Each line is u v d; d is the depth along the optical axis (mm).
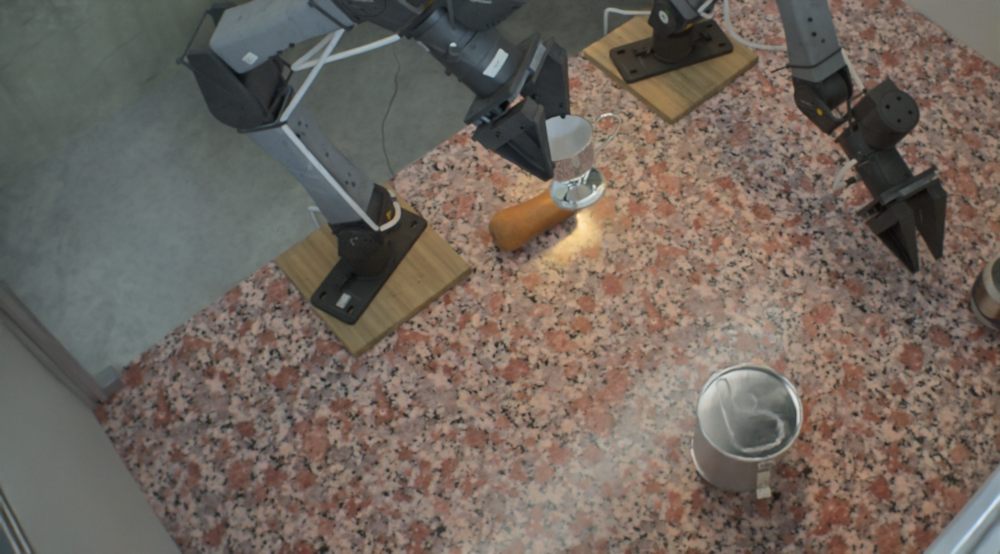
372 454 1204
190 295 2349
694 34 1572
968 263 1351
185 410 1236
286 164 1112
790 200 1416
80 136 2653
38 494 702
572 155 1059
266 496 1170
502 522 1154
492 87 942
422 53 2799
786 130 1491
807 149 1470
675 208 1411
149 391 1251
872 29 1616
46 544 630
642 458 1198
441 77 2744
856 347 1280
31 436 810
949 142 1476
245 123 1046
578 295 1332
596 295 1331
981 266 1347
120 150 2619
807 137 1483
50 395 1026
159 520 1145
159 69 2719
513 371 1268
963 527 481
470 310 1320
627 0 2912
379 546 1136
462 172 1453
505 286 1341
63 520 721
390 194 1305
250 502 1165
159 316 2315
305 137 1102
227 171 2568
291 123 1076
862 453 1195
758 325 1302
